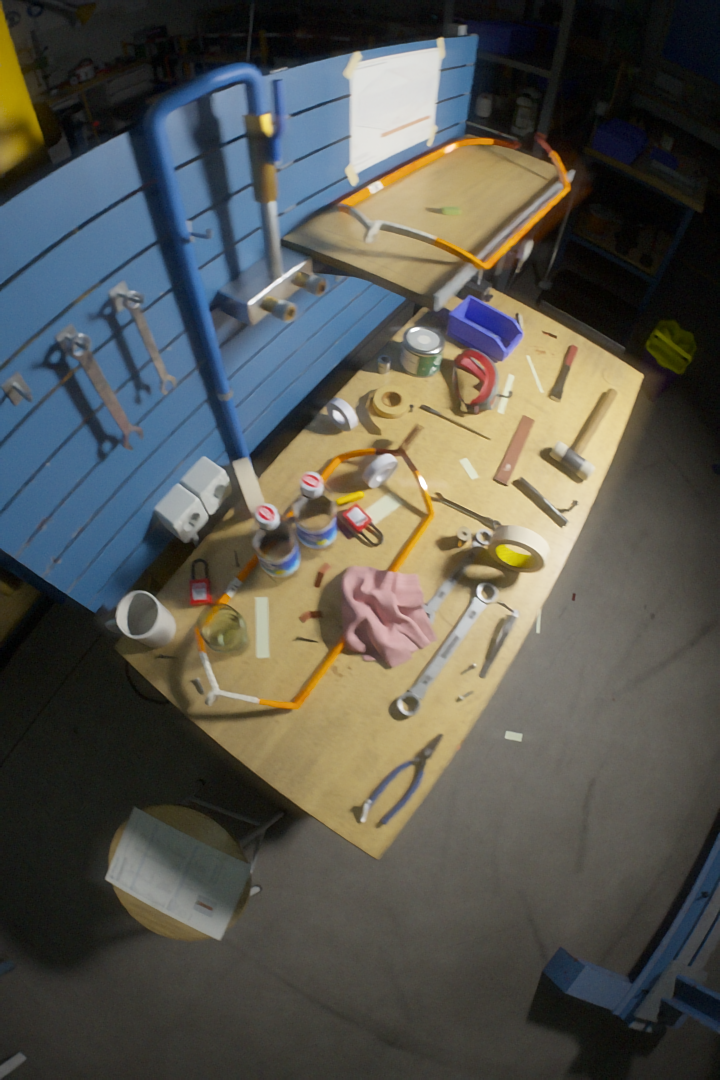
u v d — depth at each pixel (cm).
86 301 45.9
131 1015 101.7
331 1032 103.2
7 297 37.1
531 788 140.9
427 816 138.5
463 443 101.9
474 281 118.1
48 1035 91.1
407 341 104.1
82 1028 95.7
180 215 46.3
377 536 93.0
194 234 50.1
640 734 146.1
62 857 127.9
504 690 155.8
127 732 149.4
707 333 238.5
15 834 129.6
